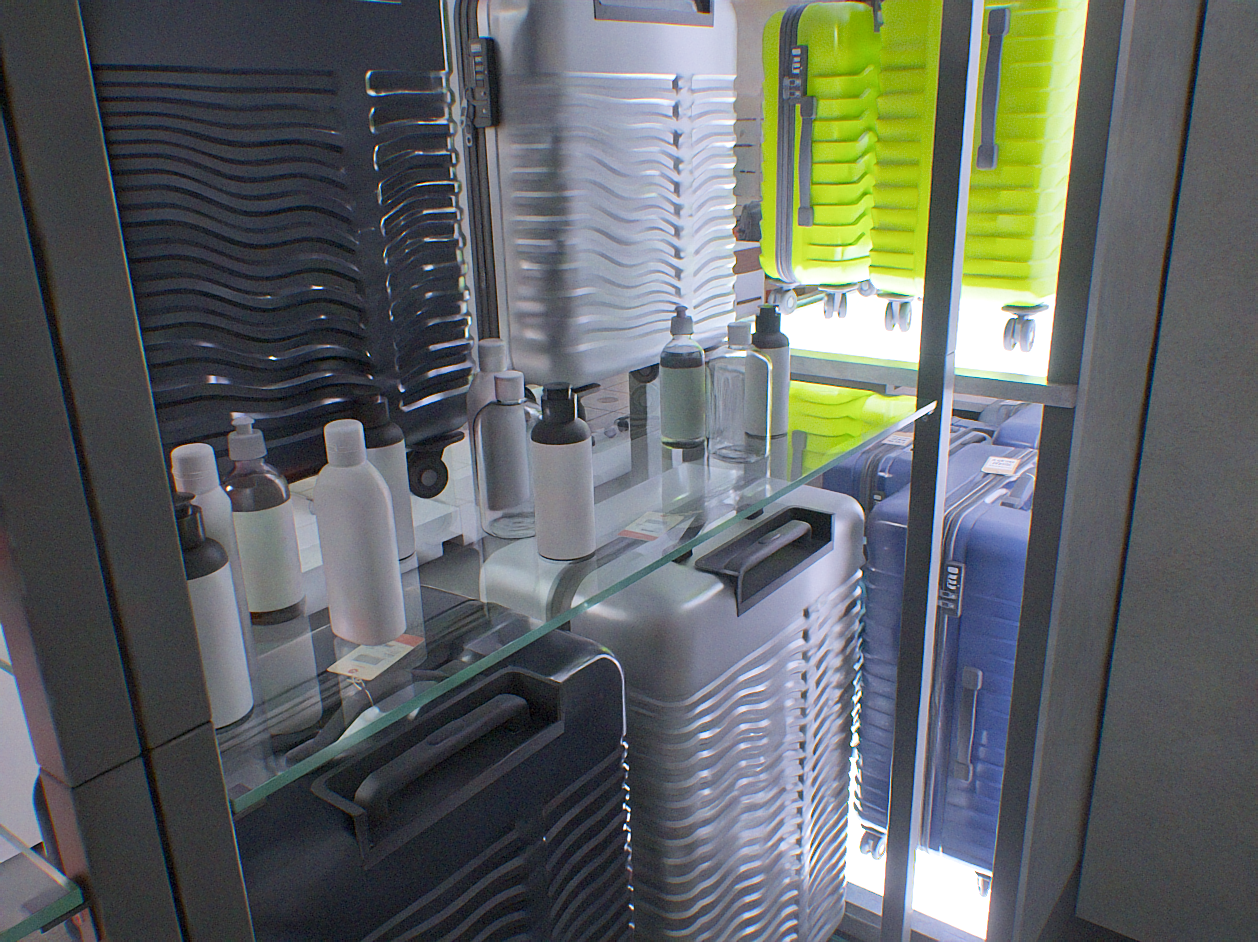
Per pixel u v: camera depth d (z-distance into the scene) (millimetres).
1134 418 1715
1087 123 1343
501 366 1054
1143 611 1850
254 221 884
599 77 1199
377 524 784
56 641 526
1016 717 1643
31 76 469
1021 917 1739
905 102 1633
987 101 1523
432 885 932
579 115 1184
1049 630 1566
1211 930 1943
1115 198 1366
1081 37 1484
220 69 833
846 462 2294
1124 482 1746
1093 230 1374
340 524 786
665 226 1345
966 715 1768
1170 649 1841
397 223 999
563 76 1156
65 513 518
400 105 975
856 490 2287
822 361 1649
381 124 966
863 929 1935
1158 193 1554
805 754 1504
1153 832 1957
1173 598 1813
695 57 1318
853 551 1507
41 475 505
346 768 898
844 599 1525
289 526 848
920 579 1557
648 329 1359
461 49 1198
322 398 972
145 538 554
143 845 586
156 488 553
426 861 913
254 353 906
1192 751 1869
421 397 1066
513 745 992
